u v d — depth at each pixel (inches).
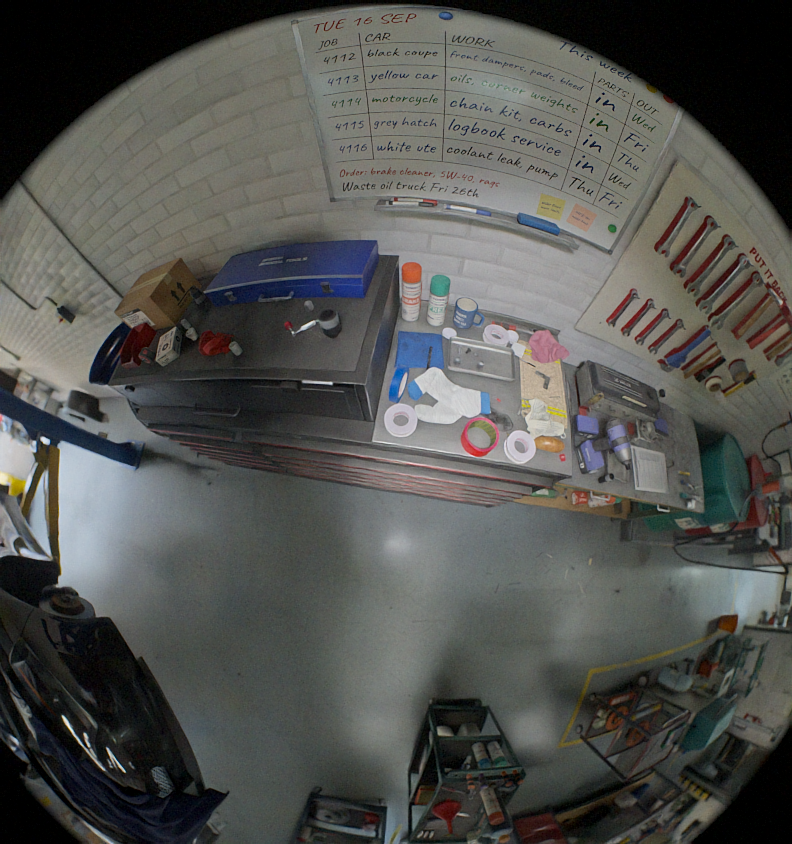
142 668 26.00
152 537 73.94
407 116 9.17
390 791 50.68
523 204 16.86
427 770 38.83
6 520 23.42
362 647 64.39
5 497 29.87
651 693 40.02
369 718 59.05
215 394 29.76
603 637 58.91
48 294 18.73
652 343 26.45
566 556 66.04
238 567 70.59
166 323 27.61
